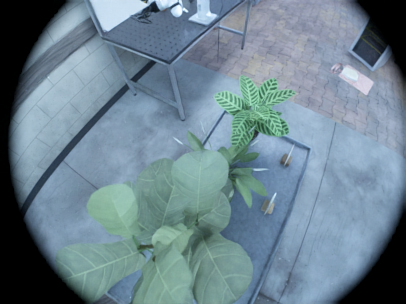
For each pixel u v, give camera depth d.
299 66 2.159
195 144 0.675
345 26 2.731
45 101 1.201
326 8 3.029
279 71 2.107
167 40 1.229
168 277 0.211
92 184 1.472
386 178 1.484
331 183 1.478
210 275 0.313
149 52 1.167
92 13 1.103
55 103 1.286
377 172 1.515
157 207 0.361
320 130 1.725
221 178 0.364
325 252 1.229
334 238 1.273
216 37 2.424
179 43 1.210
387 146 1.642
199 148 0.670
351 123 1.768
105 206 0.249
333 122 1.771
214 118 1.787
